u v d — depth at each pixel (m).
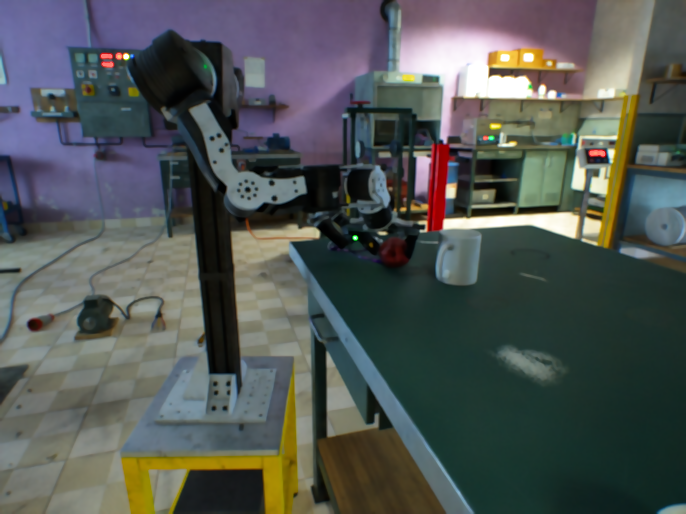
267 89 4.713
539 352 0.584
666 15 3.093
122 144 4.465
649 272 0.903
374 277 0.867
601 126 5.620
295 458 1.269
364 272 0.896
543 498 0.356
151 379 1.917
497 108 5.555
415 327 0.655
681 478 0.376
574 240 1.149
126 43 4.226
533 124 5.729
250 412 0.953
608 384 0.513
